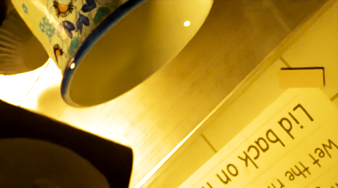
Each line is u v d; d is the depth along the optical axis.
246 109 0.423
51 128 0.056
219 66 0.397
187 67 0.412
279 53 0.383
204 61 0.403
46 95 0.503
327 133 0.388
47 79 0.499
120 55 0.323
